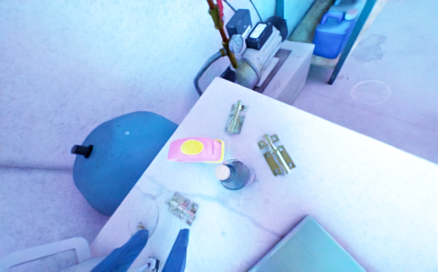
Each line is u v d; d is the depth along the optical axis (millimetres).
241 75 672
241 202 212
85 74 463
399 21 1015
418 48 915
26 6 332
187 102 842
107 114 567
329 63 938
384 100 893
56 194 459
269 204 196
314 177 186
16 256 201
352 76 1015
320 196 177
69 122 494
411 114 820
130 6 460
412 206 145
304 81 1036
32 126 435
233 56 614
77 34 409
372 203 157
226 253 197
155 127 441
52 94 432
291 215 182
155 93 669
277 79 800
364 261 146
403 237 141
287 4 1081
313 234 157
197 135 288
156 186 286
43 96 421
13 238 321
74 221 425
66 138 510
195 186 251
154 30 541
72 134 517
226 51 587
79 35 412
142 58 558
